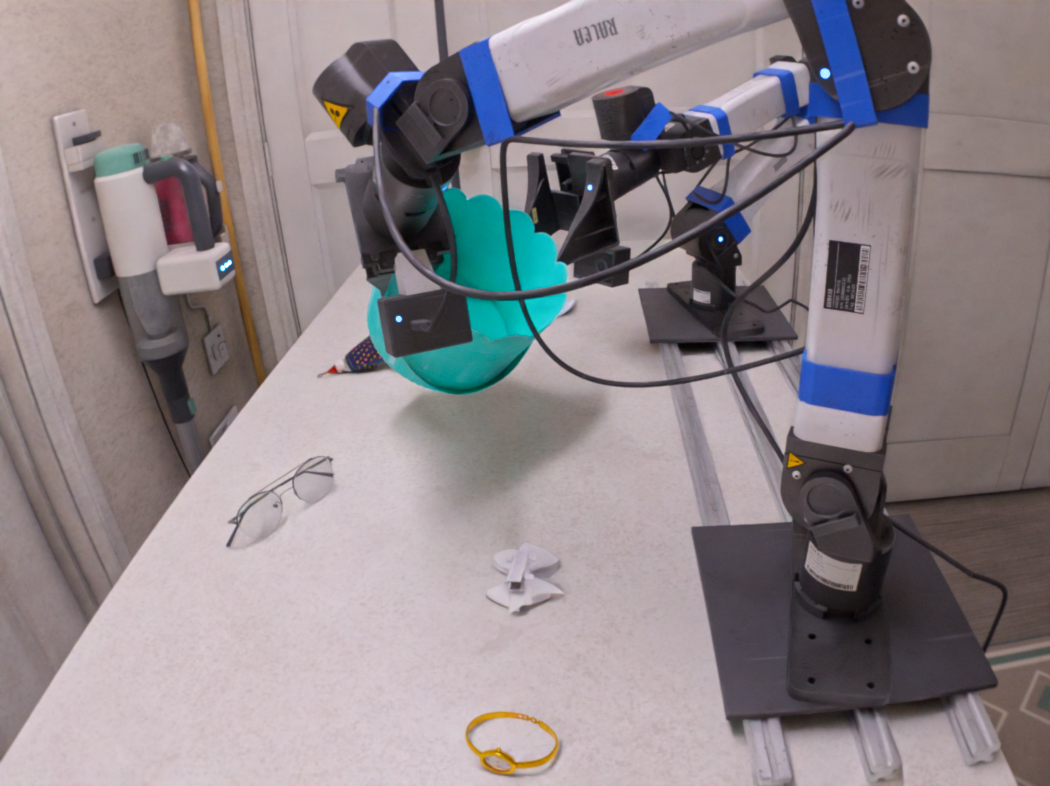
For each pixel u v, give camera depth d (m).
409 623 0.557
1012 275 1.561
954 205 1.493
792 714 0.426
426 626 0.553
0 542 0.897
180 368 1.155
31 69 0.855
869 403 0.402
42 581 0.986
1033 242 1.517
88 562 1.039
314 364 1.005
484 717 0.467
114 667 0.513
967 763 0.385
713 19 0.351
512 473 0.736
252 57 1.395
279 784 0.424
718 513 0.623
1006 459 1.801
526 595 0.564
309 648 0.536
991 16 1.279
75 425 0.985
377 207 0.542
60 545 1.011
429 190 0.495
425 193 0.498
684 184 1.516
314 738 0.459
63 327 0.981
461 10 1.351
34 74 0.863
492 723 0.467
